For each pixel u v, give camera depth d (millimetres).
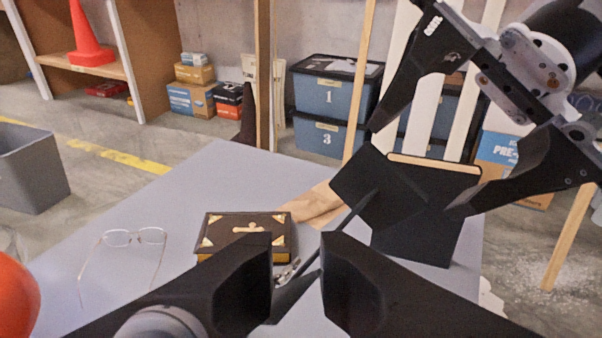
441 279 634
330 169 945
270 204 814
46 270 646
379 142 1706
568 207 2011
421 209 178
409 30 1514
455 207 198
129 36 2599
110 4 2403
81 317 566
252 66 2675
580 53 206
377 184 190
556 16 216
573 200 2067
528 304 1463
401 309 81
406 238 646
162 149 2544
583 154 202
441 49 213
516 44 212
